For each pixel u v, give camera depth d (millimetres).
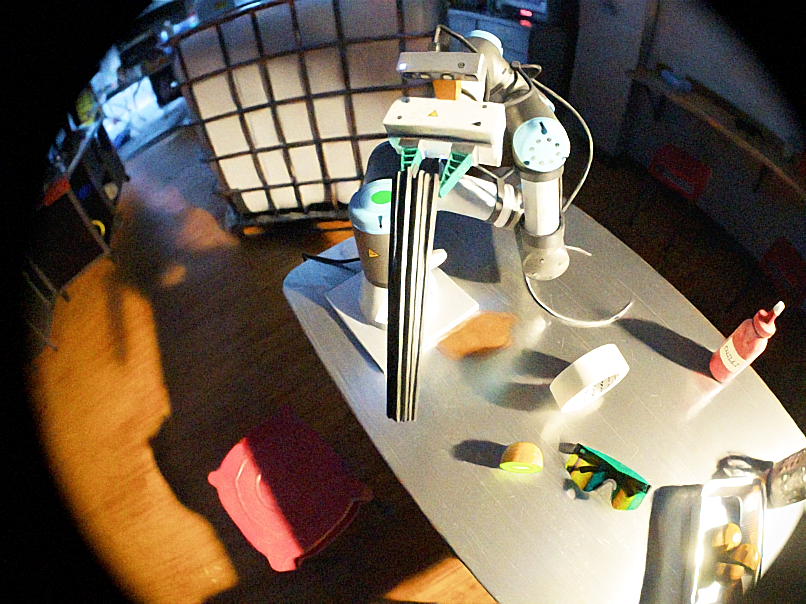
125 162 2821
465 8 1985
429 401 527
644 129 1899
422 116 362
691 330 576
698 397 501
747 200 1484
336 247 708
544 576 376
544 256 527
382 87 1193
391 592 925
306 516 667
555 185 440
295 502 682
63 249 1431
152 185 2366
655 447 463
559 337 580
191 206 2087
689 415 485
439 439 494
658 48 1443
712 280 1601
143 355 1426
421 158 389
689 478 427
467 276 656
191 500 1061
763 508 332
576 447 462
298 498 688
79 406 1239
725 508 385
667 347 559
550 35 1690
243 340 1470
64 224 1353
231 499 676
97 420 1208
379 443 492
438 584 941
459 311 597
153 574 849
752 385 499
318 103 1262
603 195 1976
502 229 724
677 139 1724
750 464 417
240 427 1246
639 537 389
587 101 2013
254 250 1783
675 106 1601
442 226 731
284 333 1486
